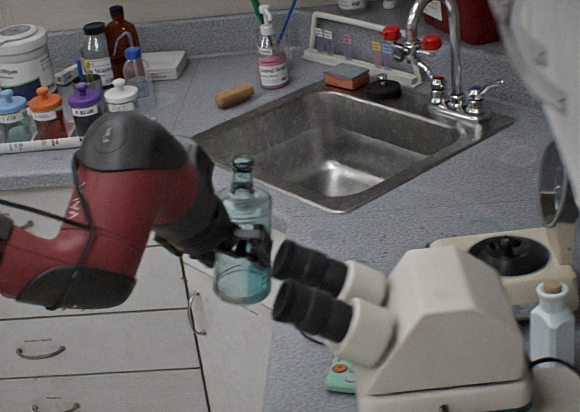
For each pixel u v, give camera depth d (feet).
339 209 6.381
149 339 8.115
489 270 3.010
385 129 7.740
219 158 7.220
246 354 7.571
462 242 5.367
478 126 7.168
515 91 7.350
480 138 6.988
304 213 6.412
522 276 5.027
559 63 2.053
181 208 3.702
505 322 2.769
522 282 4.997
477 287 2.854
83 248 3.334
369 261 5.839
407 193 6.477
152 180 3.467
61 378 8.352
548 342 4.722
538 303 5.027
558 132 2.131
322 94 8.058
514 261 5.090
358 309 2.778
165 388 8.323
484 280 2.925
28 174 7.438
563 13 1.961
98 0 8.978
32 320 8.113
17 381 8.398
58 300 3.345
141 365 8.236
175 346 8.128
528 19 2.446
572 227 4.946
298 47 8.961
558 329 4.679
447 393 2.855
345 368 4.918
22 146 7.706
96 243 3.347
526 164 6.622
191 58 9.067
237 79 8.514
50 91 8.375
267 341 7.271
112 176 3.414
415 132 7.512
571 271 5.016
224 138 7.640
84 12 9.037
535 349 4.836
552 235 5.142
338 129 8.136
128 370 8.268
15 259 3.260
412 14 6.802
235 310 7.443
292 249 2.922
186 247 3.970
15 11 9.078
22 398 8.475
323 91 8.056
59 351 8.168
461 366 2.812
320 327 2.753
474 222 6.072
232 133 7.676
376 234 6.088
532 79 1.981
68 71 8.869
